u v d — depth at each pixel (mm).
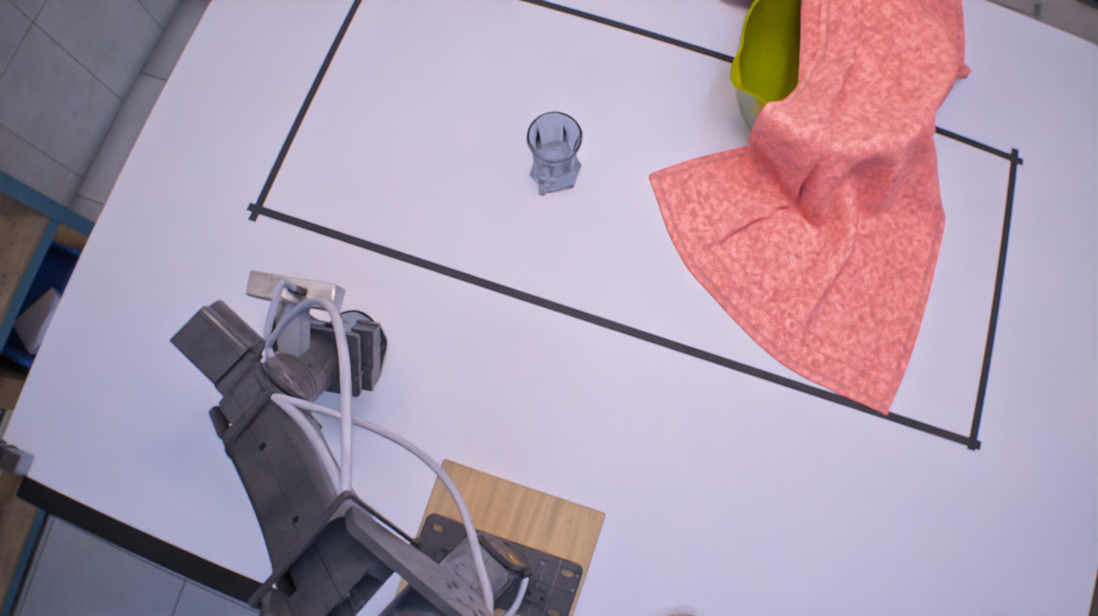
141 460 817
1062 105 926
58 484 810
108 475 813
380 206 892
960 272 868
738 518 800
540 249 877
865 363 837
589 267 871
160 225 889
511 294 864
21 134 1551
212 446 822
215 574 789
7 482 1467
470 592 440
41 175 1655
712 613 775
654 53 942
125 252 880
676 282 866
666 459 816
